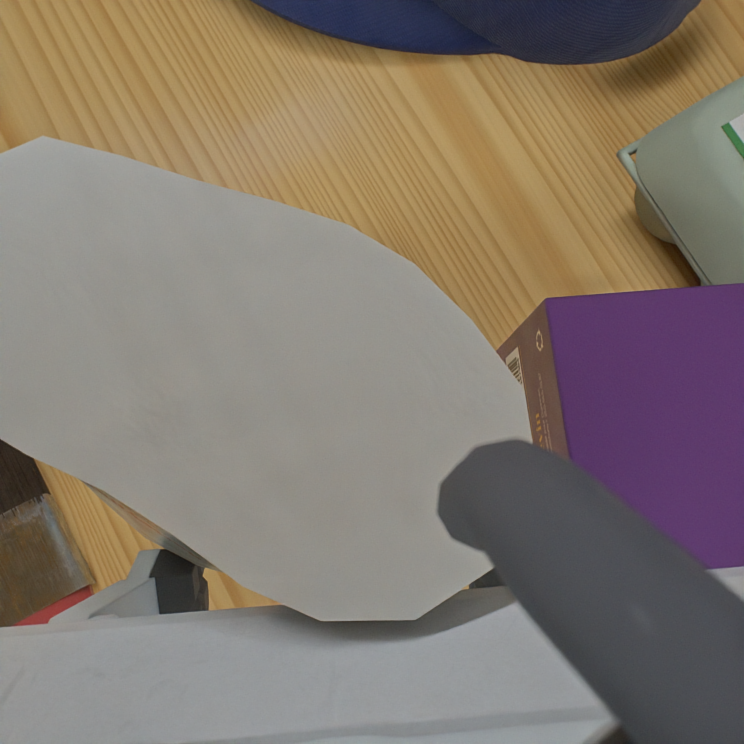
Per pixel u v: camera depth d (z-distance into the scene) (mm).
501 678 130
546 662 133
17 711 128
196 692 130
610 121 390
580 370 244
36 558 305
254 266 146
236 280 145
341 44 383
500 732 122
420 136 377
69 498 327
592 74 394
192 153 363
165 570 189
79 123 361
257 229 148
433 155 376
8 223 143
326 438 141
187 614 154
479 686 128
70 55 367
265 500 138
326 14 368
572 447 239
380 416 143
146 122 364
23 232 143
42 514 309
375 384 144
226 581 326
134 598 181
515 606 149
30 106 360
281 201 363
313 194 366
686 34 405
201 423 139
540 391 259
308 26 368
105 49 370
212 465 138
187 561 193
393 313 147
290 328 144
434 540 139
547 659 134
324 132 373
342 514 139
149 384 140
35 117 359
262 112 371
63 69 365
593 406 242
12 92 360
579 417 241
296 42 381
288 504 138
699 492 240
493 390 146
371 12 371
